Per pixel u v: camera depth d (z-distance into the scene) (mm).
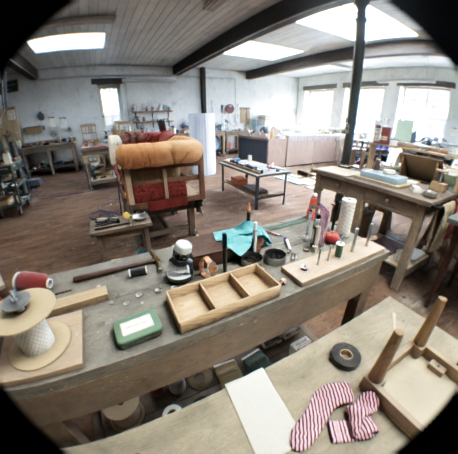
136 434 567
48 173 6782
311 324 1706
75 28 3479
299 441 547
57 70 6055
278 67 7140
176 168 2476
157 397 1011
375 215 3597
